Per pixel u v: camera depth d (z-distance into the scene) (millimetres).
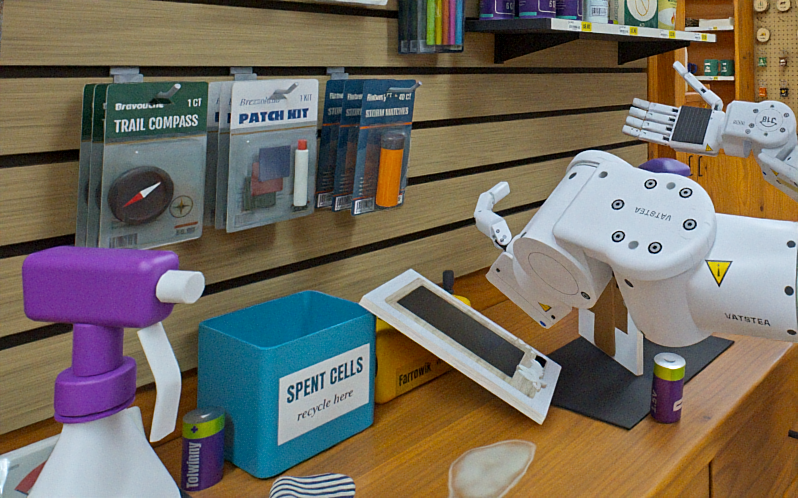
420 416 751
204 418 627
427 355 824
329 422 683
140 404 686
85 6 640
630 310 490
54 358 612
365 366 719
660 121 1226
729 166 3665
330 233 846
